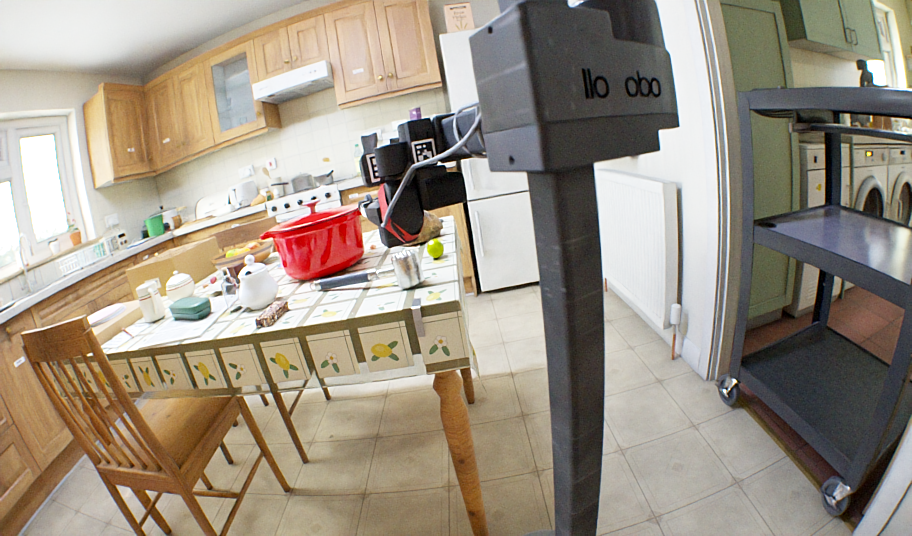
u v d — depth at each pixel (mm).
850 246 647
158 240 2290
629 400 1376
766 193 1310
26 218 1485
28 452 888
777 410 867
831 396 770
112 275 1818
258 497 1173
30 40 1038
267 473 1300
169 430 861
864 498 540
